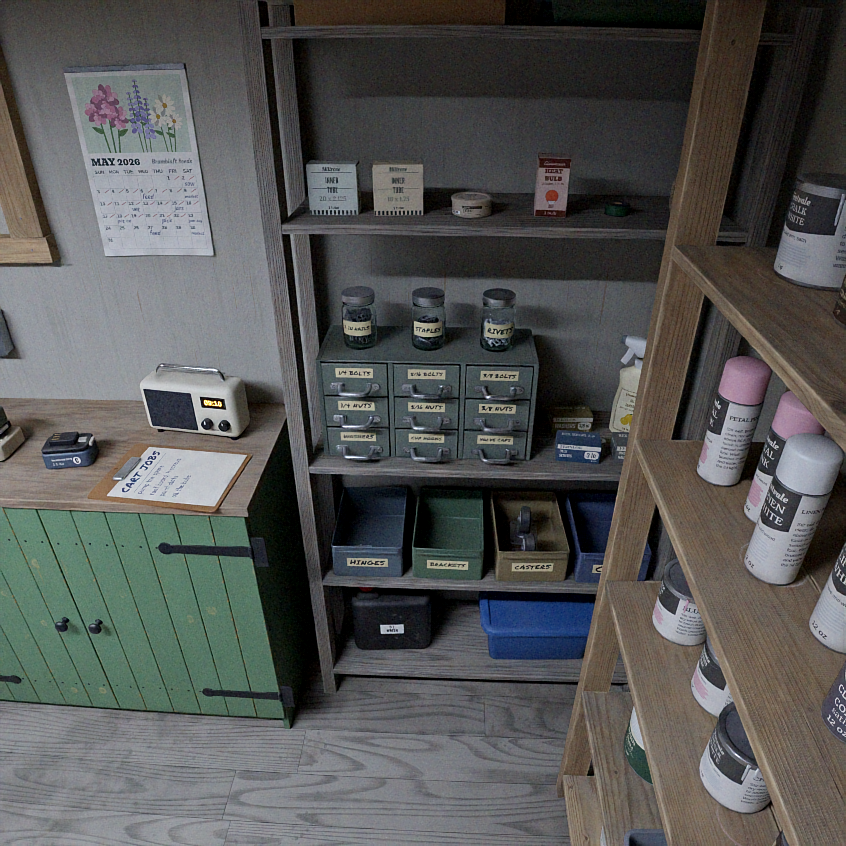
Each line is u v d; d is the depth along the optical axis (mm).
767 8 1271
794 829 562
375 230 1250
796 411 820
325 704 1985
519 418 1512
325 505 1920
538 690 2027
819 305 735
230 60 1369
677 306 986
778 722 654
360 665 1968
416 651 2013
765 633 754
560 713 1957
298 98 1355
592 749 1358
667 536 1650
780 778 603
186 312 1686
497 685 2044
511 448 1557
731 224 1267
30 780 1757
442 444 1559
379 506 1965
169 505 1426
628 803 1258
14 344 1758
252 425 1717
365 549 1708
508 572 1733
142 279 1643
